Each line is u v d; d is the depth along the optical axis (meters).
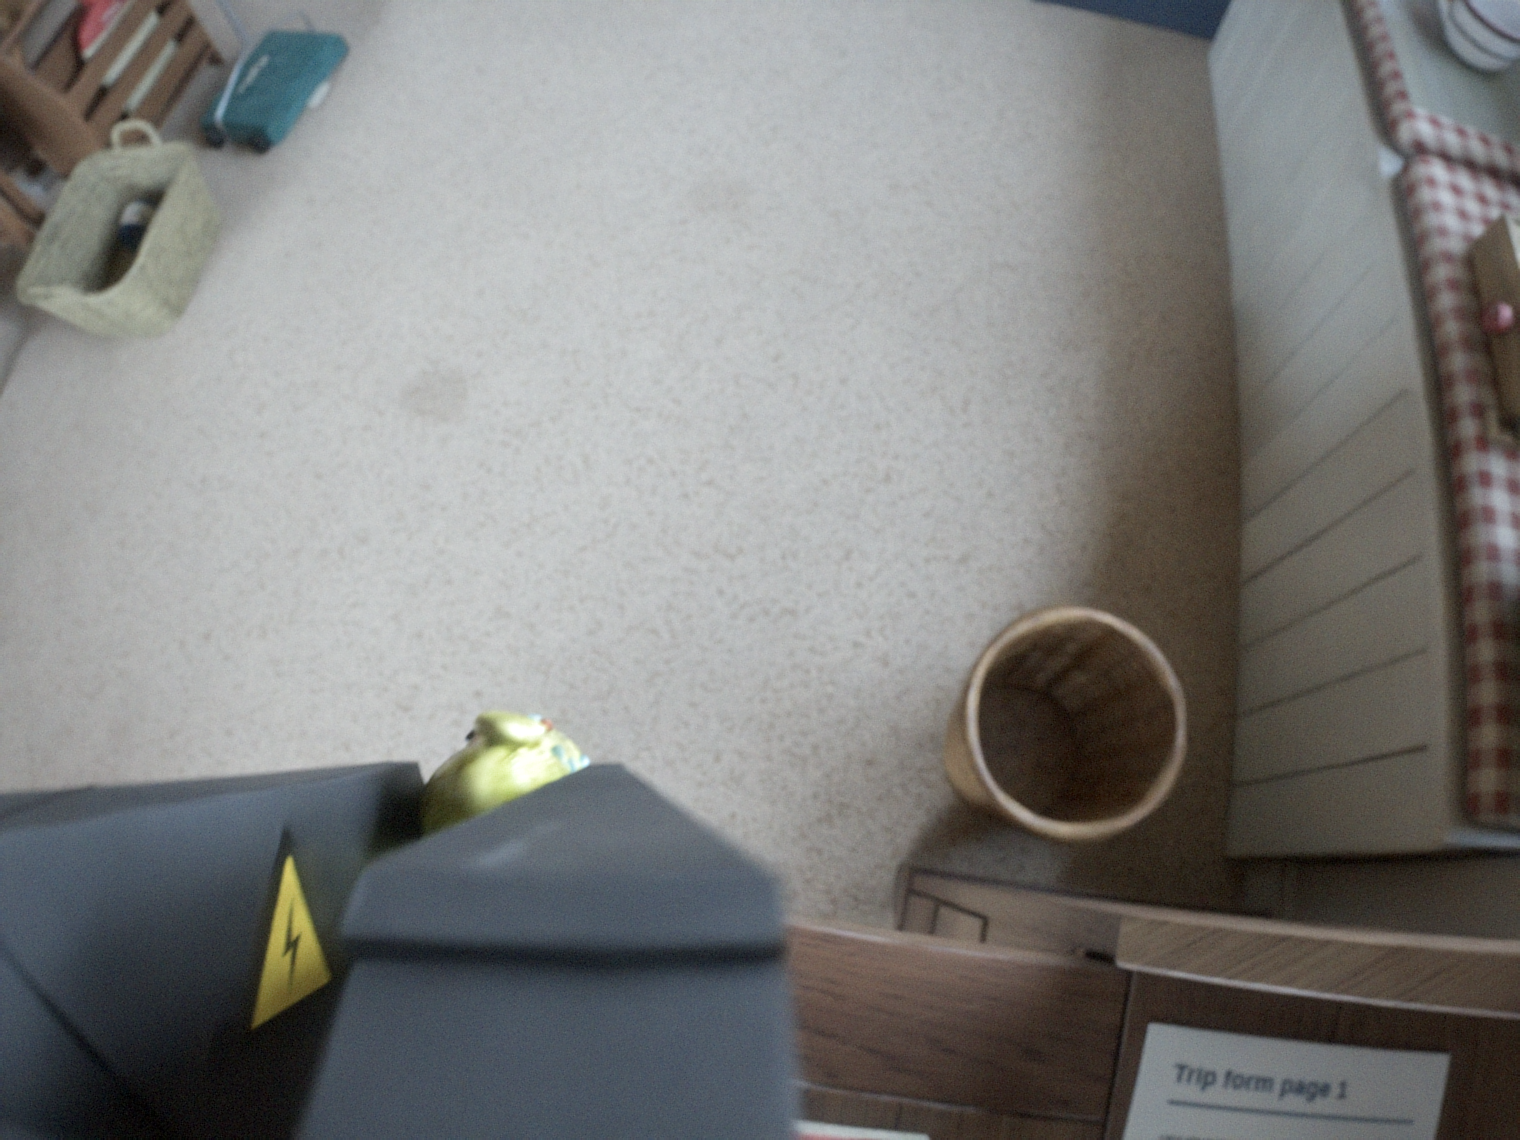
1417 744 0.686
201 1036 0.066
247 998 0.075
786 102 1.427
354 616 1.150
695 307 1.291
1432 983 0.213
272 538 1.189
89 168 1.264
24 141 1.478
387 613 1.151
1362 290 0.886
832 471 1.204
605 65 1.470
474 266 1.328
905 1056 0.298
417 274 1.327
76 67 1.244
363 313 1.307
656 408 1.239
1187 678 1.106
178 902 0.066
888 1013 0.304
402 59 1.502
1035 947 0.443
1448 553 0.673
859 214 1.344
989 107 1.421
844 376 1.250
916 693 1.108
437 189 1.384
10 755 1.086
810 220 1.341
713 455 1.214
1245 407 1.199
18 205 1.242
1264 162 1.191
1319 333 0.987
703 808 1.067
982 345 1.264
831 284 1.301
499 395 1.252
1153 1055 0.294
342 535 1.188
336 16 1.563
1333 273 0.959
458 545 1.180
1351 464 0.882
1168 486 1.191
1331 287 0.962
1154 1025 0.298
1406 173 0.783
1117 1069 0.294
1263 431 1.128
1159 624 1.129
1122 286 1.298
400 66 1.495
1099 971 0.306
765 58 1.466
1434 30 0.839
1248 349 1.209
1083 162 1.381
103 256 1.342
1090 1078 0.293
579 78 1.460
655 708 1.107
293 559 1.178
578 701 1.111
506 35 1.510
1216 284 1.301
